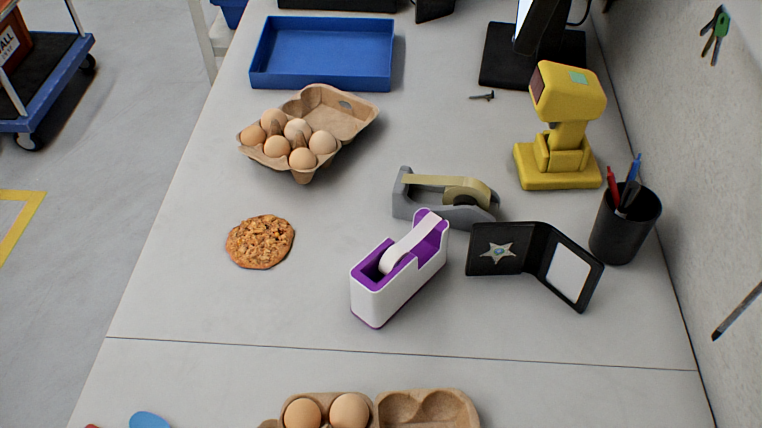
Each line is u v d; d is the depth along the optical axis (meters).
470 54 1.126
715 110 0.692
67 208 2.070
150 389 0.682
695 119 0.741
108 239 1.978
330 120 0.992
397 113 1.010
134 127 2.355
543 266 0.755
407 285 0.731
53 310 1.795
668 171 0.813
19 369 1.668
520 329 0.734
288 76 1.030
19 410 1.589
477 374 0.694
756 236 0.598
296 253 0.812
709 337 0.682
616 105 1.025
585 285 0.708
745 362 0.607
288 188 0.893
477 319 0.743
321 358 0.708
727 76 0.669
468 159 0.935
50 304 1.809
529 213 0.860
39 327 1.757
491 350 0.715
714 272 0.677
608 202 0.789
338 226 0.844
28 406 1.596
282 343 0.721
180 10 2.942
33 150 2.249
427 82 1.068
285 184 0.899
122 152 2.259
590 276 0.692
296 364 0.702
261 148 0.881
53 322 1.768
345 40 1.151
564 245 0.702
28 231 2.001
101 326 1.759
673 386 0.684
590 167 0.892
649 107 0.891
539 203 0.873
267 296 0.766
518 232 0.719
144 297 0.765
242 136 0.890
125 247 1.955
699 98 0.733
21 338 1.732
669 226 0.802
